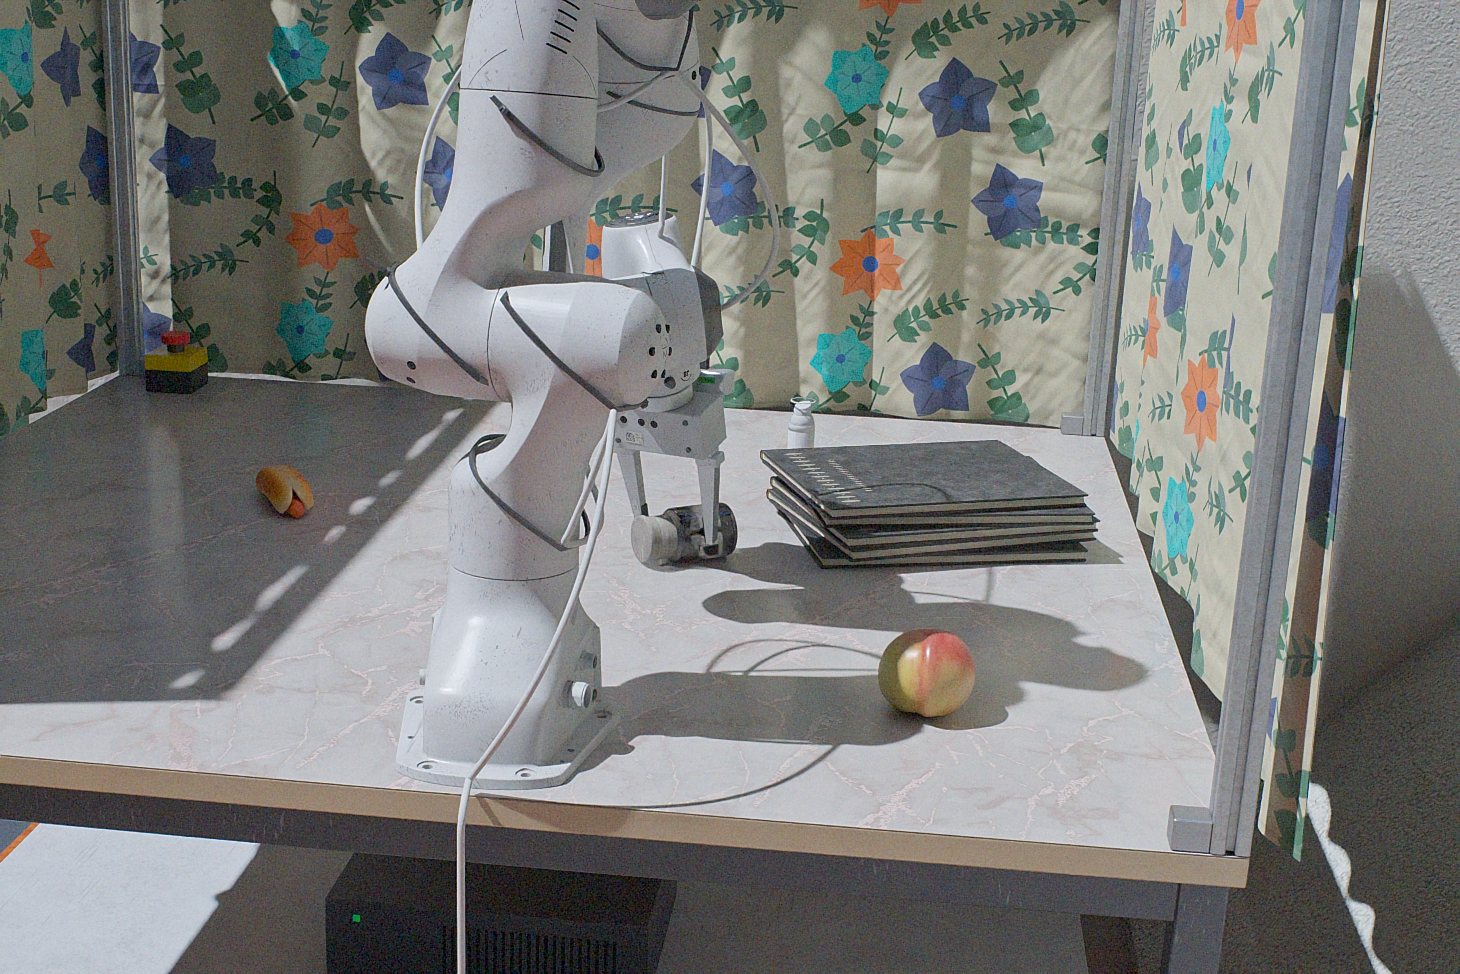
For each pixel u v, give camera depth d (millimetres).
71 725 1578
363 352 2790
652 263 1816
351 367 2800
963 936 2383
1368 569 2786
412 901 2192
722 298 2688
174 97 2694
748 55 2586
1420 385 2702
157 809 1528
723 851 1485
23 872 2442
